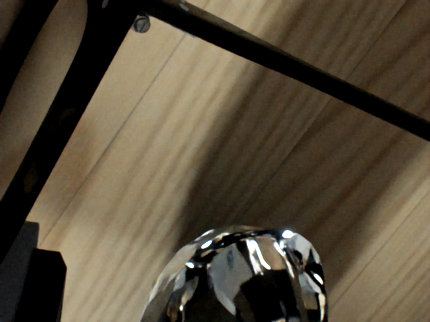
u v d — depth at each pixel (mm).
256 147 244
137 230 249
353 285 273
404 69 242
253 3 225
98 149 235
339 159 251
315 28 231
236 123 240
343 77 240
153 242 252
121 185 242
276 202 254
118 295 258
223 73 232
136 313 262
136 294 259
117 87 228
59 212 242
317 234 262
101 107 230
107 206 244
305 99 240
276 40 231
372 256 269
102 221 246
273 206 254
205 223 252
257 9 226
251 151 245
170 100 233
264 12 227
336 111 244
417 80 244
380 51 238
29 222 211
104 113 231
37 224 211
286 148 246
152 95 231
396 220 265
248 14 226
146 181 243
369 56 238
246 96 237
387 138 251
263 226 257
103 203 243
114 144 236
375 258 270
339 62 237
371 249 268
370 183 257
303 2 227
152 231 250
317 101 241
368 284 274
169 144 239
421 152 255
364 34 235
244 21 227
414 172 258
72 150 234
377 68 240
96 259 251
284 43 232
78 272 252
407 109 248
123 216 246
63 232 245
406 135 252
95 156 236
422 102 248
